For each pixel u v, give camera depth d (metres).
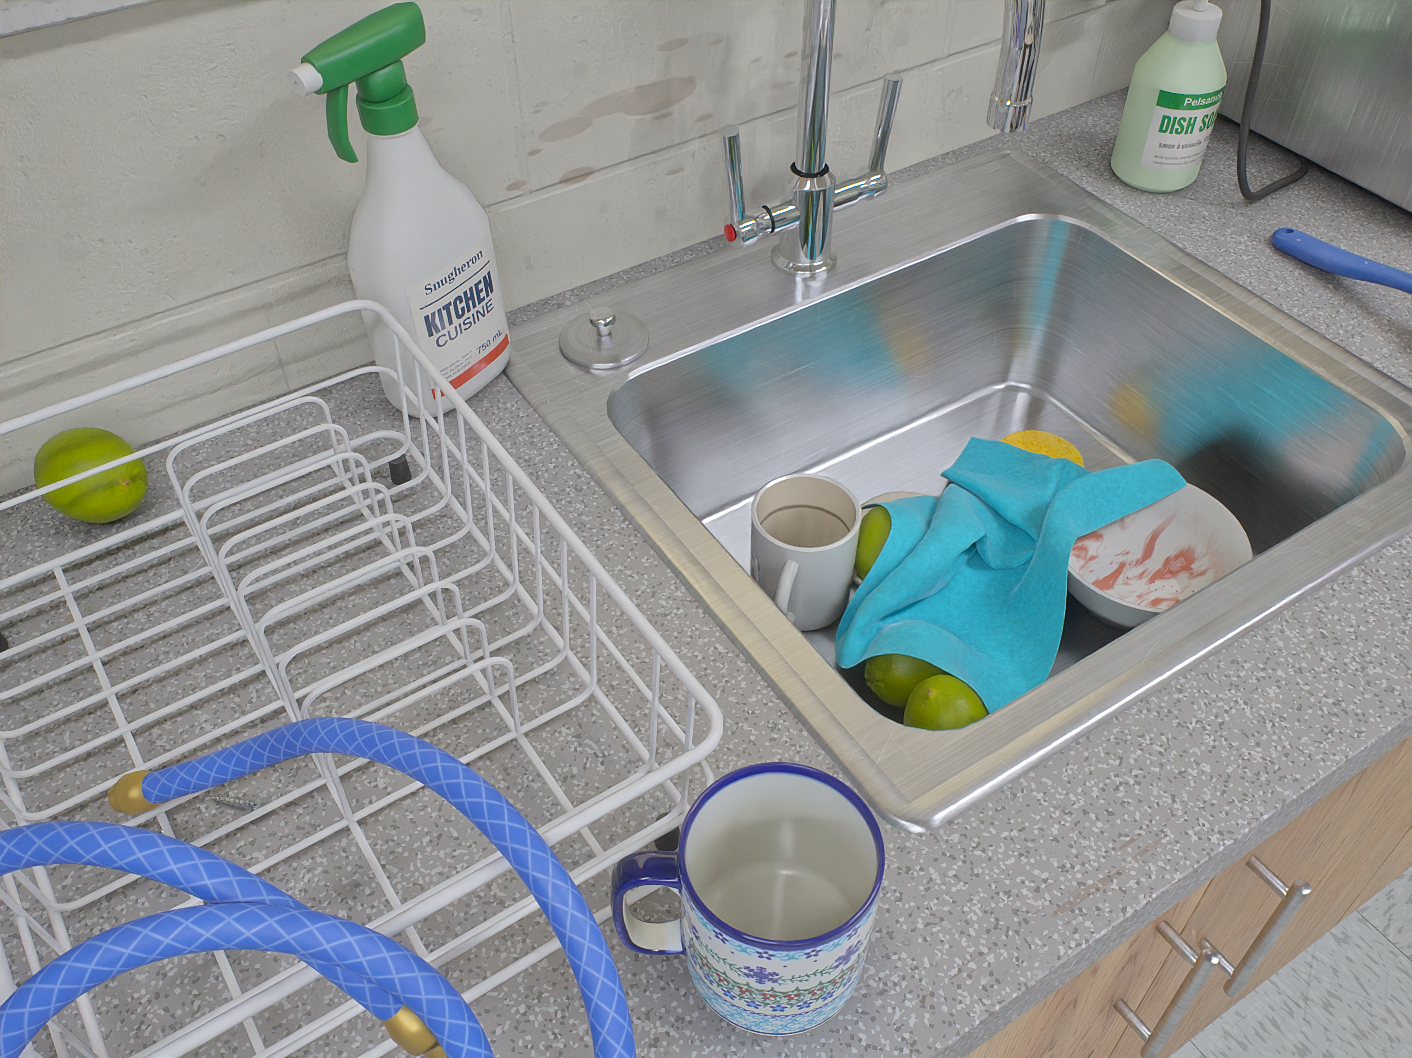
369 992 0.469
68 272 0.772
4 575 0.786
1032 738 0.694
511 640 0.720
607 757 0.691
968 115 1.133
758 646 0.739
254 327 0.866
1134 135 1.069
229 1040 0.583
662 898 0.632
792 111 1.015
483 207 0.909
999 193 1.091
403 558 0.762
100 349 0.814
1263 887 1.017
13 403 0.803
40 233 0.748
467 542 0.805
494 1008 0.593
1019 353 1.155
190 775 0.615
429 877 0.640
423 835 0.657
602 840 0.655
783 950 0.517
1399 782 1.069
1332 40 1.037
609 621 0.758
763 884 0.630
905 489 1.081
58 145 0.724
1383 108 1.023
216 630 0.754
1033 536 1.001
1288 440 0.962
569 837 0.656
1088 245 1.063
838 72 1.016
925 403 1.137
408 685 0.696
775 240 1.040
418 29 0.739
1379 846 1.234
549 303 0.984
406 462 0.833
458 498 0.833
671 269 1.009
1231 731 0.701
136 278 0.798
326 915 0.456
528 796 0.673
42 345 0.791
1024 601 0.968
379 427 0.883
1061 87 1.180
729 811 0.589
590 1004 0.485
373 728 0.548
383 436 0.843
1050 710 0.709
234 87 0.759
